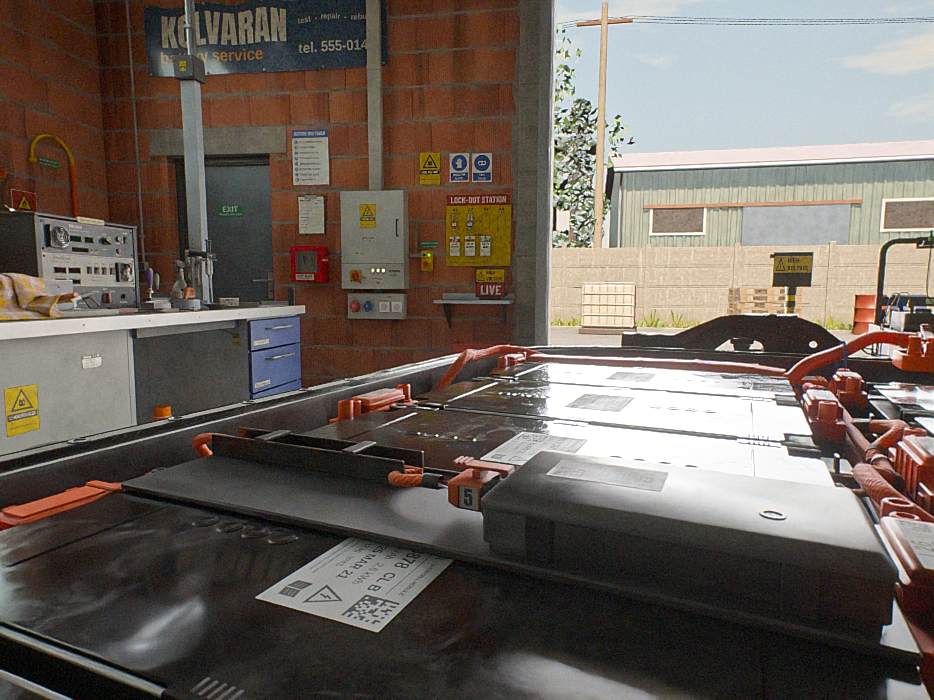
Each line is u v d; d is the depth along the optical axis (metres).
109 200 5.039
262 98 4.727
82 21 4.779
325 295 4.792
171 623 0.191
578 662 0.171
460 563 0.231
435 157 4.530
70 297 1.970
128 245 2.819
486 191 4.492
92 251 2.617
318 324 4.827
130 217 5.021
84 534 0.259
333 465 0.324
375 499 0.287
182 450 0.435
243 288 5.071
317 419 0.570
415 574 0.222
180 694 0.158
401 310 4.593
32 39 4.363
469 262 4.552
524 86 4.352
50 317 1.946
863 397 0.660
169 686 0.163
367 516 0.266
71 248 2.511
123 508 0.289
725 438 0.437
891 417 0.575
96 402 2.168
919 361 0.771
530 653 0.175
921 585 0.213
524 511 0.221
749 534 0.192
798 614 0.184
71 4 4.682
